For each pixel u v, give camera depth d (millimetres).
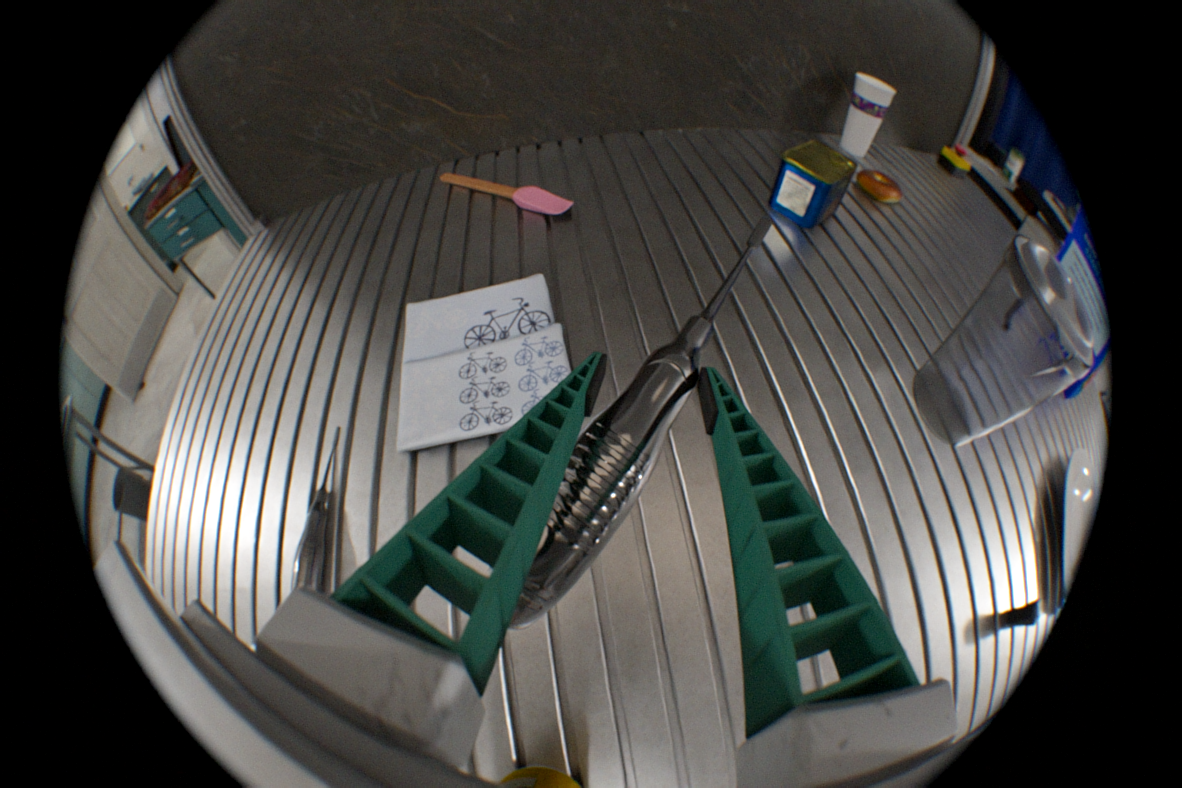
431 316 403
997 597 194
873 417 315
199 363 427
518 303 406
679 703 216
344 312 438
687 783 186
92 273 815
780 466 73
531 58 486
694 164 556
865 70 487
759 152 581
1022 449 266
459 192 558
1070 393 263
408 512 306
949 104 495
